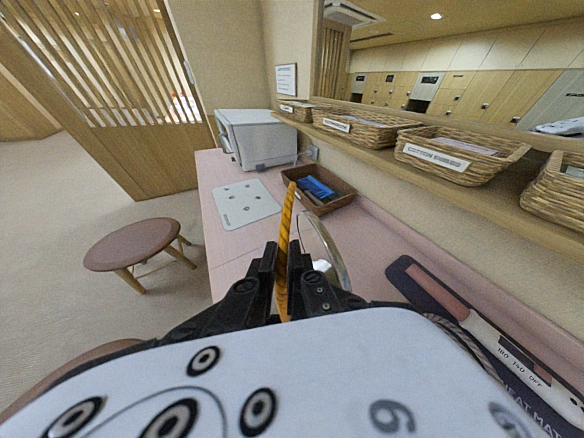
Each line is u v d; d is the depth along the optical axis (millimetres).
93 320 731
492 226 311
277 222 498
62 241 1049
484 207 173
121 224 1196
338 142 338
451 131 293
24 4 2899
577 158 199
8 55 766
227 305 62
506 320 317
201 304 810
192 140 1379
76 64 880
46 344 659
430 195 390
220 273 357
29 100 2463
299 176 722
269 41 799
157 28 956
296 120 493
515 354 249
